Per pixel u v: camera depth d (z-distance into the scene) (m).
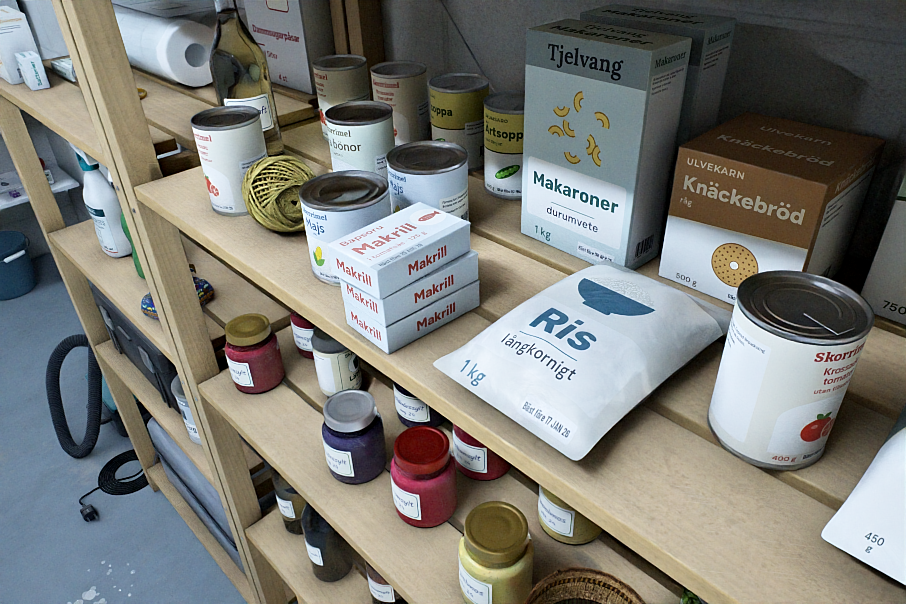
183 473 1.651
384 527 0.818
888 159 0.615
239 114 0.768
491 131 0.762
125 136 0.838
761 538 0.395
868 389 0.499
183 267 0.963
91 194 1.316
